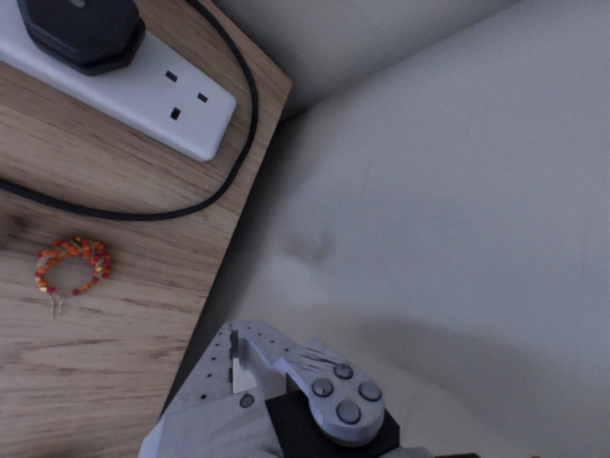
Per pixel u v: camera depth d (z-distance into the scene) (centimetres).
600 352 7.8
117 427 18.2
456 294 11.4
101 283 16.7
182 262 19.9
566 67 11.4
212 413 6.3
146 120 15.0
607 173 9.1
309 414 6.7
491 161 12.4
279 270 23.1
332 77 25.2
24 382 14.8
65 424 16.3
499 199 11.5
